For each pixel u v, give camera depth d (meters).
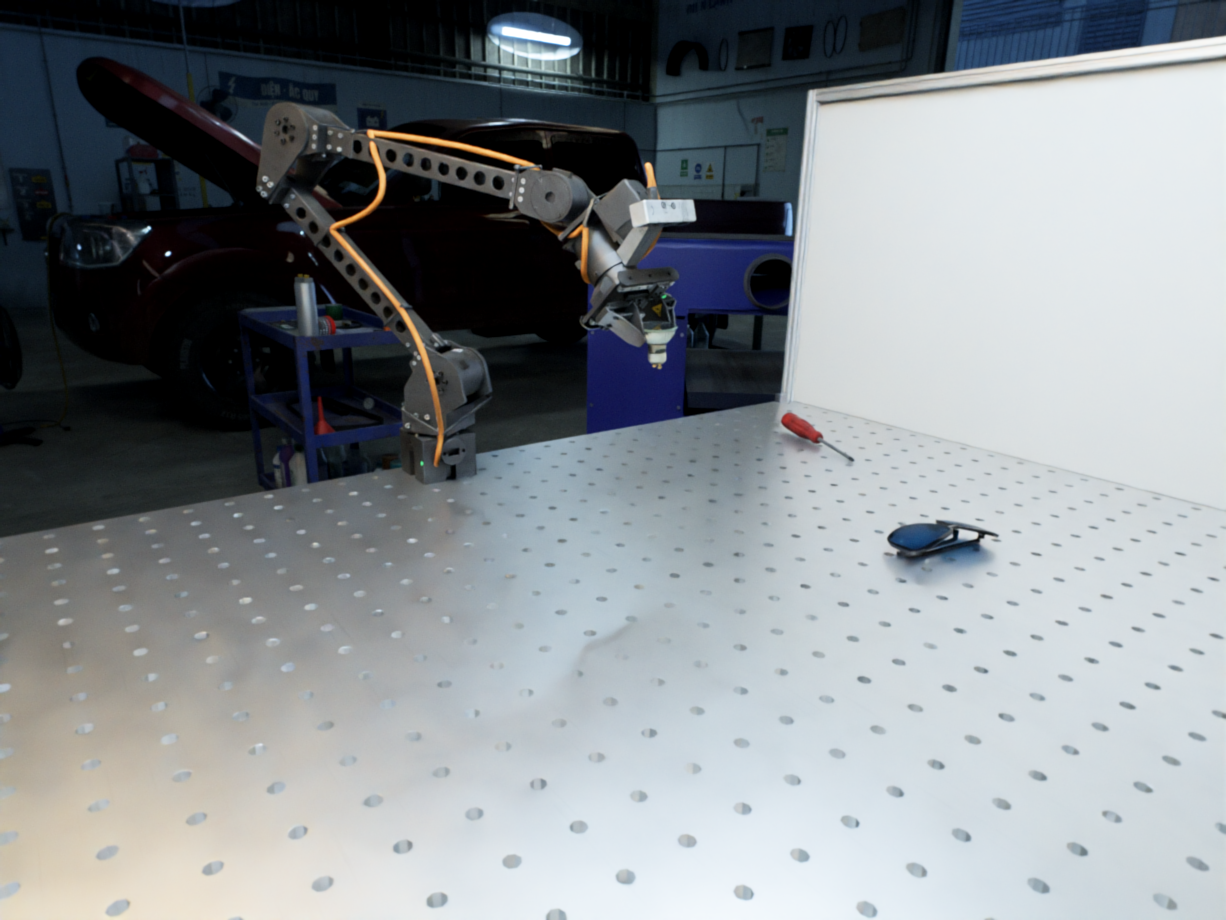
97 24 8.921
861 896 0.473
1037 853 0.508
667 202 0.929
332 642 0.735
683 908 0.463
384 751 0.590
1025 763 0.591
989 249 1.319
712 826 0.525
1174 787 0.570
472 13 11.704
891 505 1.119
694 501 1.109
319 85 10.479
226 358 4.313
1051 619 0.804
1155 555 0.963
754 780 0.568
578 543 0.963
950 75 1.303
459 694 0.661
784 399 1.694
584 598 0.827
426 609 0.798
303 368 2.546
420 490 1.130
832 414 1.605
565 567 0.898
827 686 0.682
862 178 1.488
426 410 1.136
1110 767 0.589
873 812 0.540
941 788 0.564
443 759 0.583
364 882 0.476
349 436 2.701
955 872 0.492
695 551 0.947
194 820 0.528
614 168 5.966
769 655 0.728
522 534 0.986
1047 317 1.263
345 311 3.262
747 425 1.509
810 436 1.387
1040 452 1.307
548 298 5.389
